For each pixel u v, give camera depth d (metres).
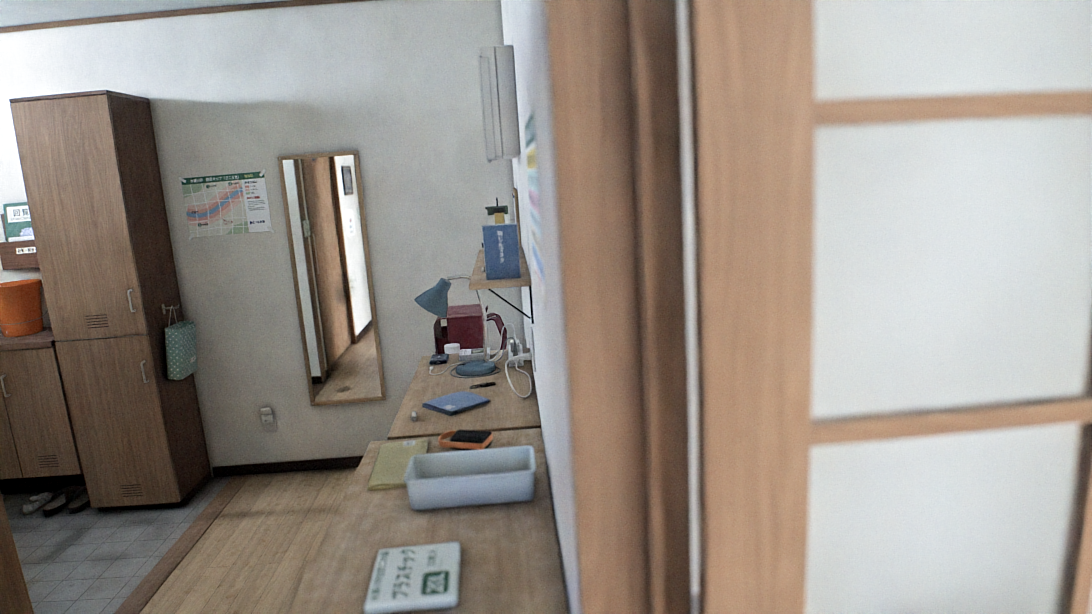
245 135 3.529
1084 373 0.724
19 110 3.054
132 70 3.428
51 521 3.418
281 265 3.672
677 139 0.692
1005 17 0.648
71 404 3.341
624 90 0.680
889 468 0.740
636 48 0.655
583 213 0.701
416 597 1.123
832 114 0.653
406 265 3.714
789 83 0.641
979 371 0.720
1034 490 0.751
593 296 0.719
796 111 0.646
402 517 1.440
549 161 0.811
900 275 0.697
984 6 0.645
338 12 3.438
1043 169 0.679
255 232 3.630
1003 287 0.702
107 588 2.794
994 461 0.742
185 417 3.623
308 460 3.889
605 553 0.779
